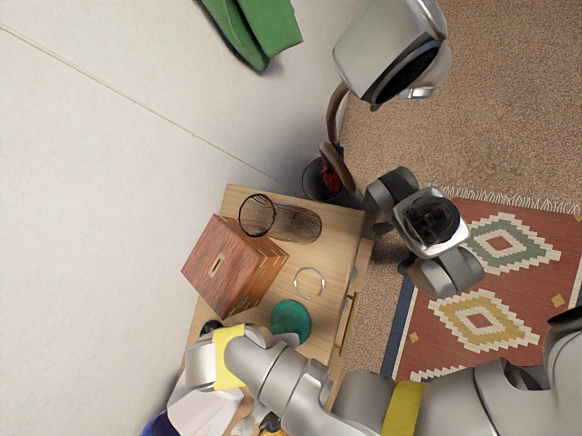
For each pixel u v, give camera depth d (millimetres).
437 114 1163
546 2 1029
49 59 313
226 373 237
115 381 499
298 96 896
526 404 129
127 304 484
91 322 431
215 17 449
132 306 495
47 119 324
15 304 337
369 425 183
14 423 366
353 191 470
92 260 410
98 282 427
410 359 1101
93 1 338
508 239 997
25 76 298
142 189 459
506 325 972
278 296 539
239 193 616
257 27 473
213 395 520
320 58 983
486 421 138
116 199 422
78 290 402
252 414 460
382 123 1270
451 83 1151
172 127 484
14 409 362
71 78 336
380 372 1147
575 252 909
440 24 165
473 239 1047
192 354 248
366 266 1021
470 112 1105
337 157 427
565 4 1001
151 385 586
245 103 654
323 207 515
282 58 756
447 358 1043
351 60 187
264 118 744
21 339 351
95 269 418
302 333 497
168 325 591
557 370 120
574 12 986
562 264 921
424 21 158
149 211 481
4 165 299
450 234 401
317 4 868
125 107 402
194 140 537
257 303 549
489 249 1020
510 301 974
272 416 409
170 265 556
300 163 1039
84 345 430
